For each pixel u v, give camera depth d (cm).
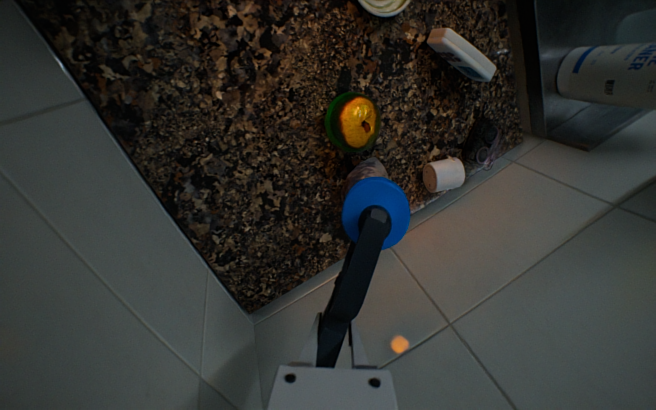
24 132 24.8
